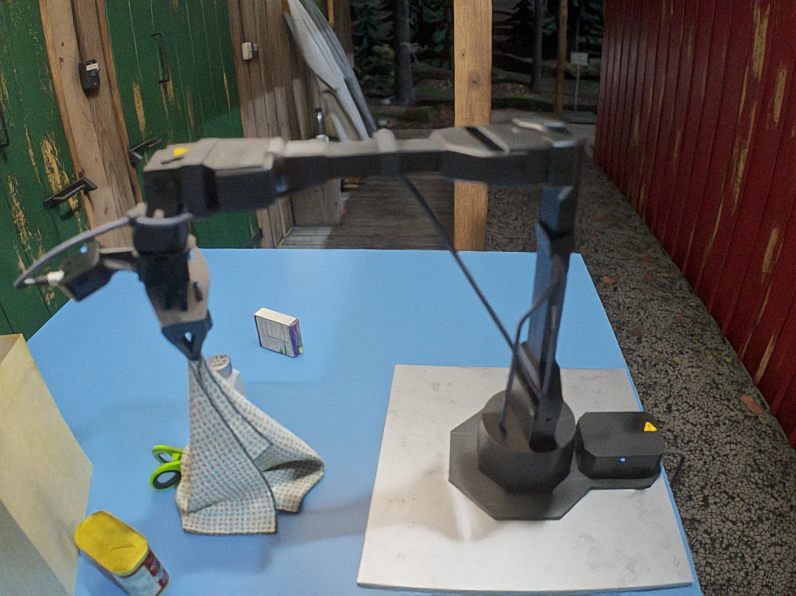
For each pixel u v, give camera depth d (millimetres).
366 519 608
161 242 414
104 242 1478
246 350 924
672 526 545
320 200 3310
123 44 1448
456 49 1141
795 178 1558
